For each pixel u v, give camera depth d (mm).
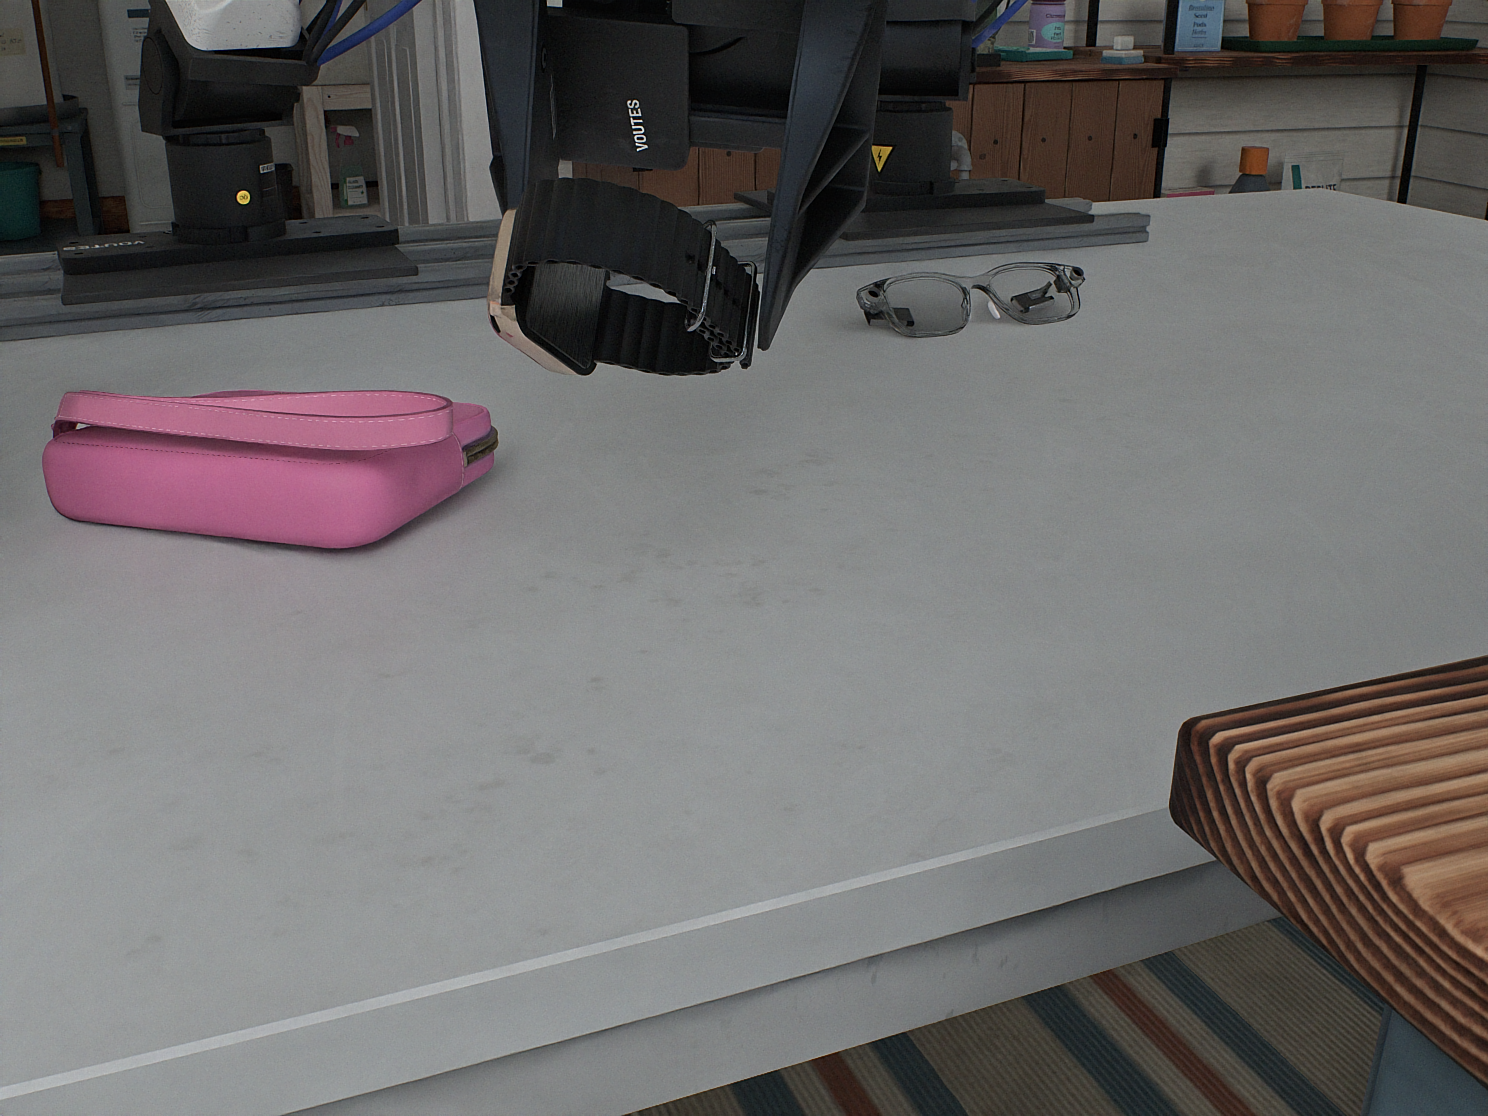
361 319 842
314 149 4749
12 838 343
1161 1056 1278
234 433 488
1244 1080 1249
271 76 823
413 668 427
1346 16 2807
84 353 772
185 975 296
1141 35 2945
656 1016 332
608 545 516
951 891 340
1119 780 368
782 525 534
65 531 529
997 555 507
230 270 845
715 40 435
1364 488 571
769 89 451
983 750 382
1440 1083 193
